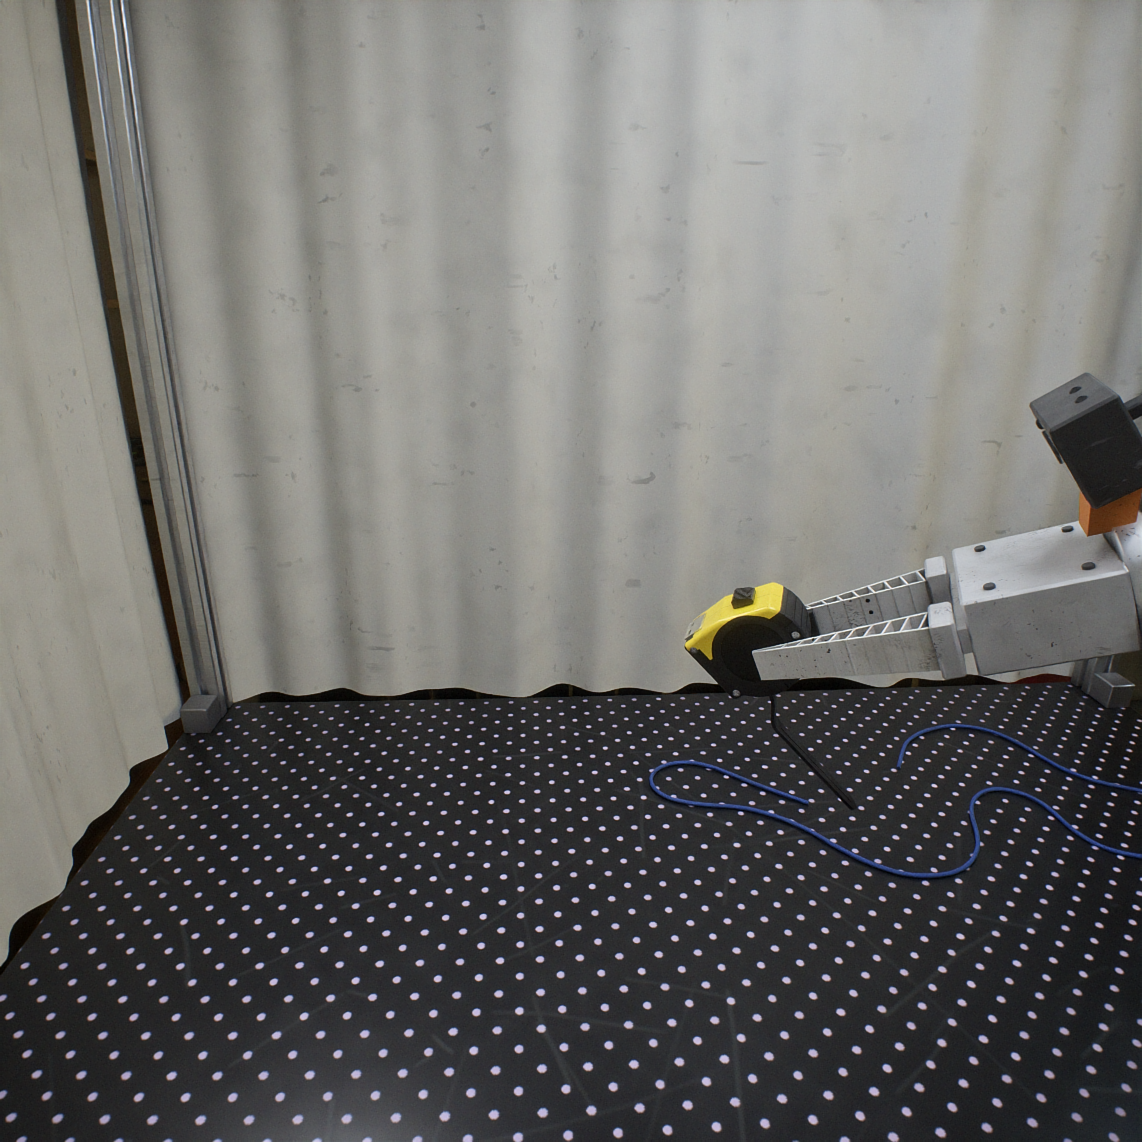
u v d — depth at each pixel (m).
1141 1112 0.513
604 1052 0.571
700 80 0.833
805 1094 0.537
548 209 0.886
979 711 1.044
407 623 1.059
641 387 0.961
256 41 0.808
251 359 0.923
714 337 0.947
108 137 0.781
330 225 0.874
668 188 0.879
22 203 0.700
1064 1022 0.586
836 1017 0.597
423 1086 0.543
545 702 1.070
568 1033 0.586
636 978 0.636
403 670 1.079
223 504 0.982
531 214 0.876
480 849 0.786
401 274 0.903
